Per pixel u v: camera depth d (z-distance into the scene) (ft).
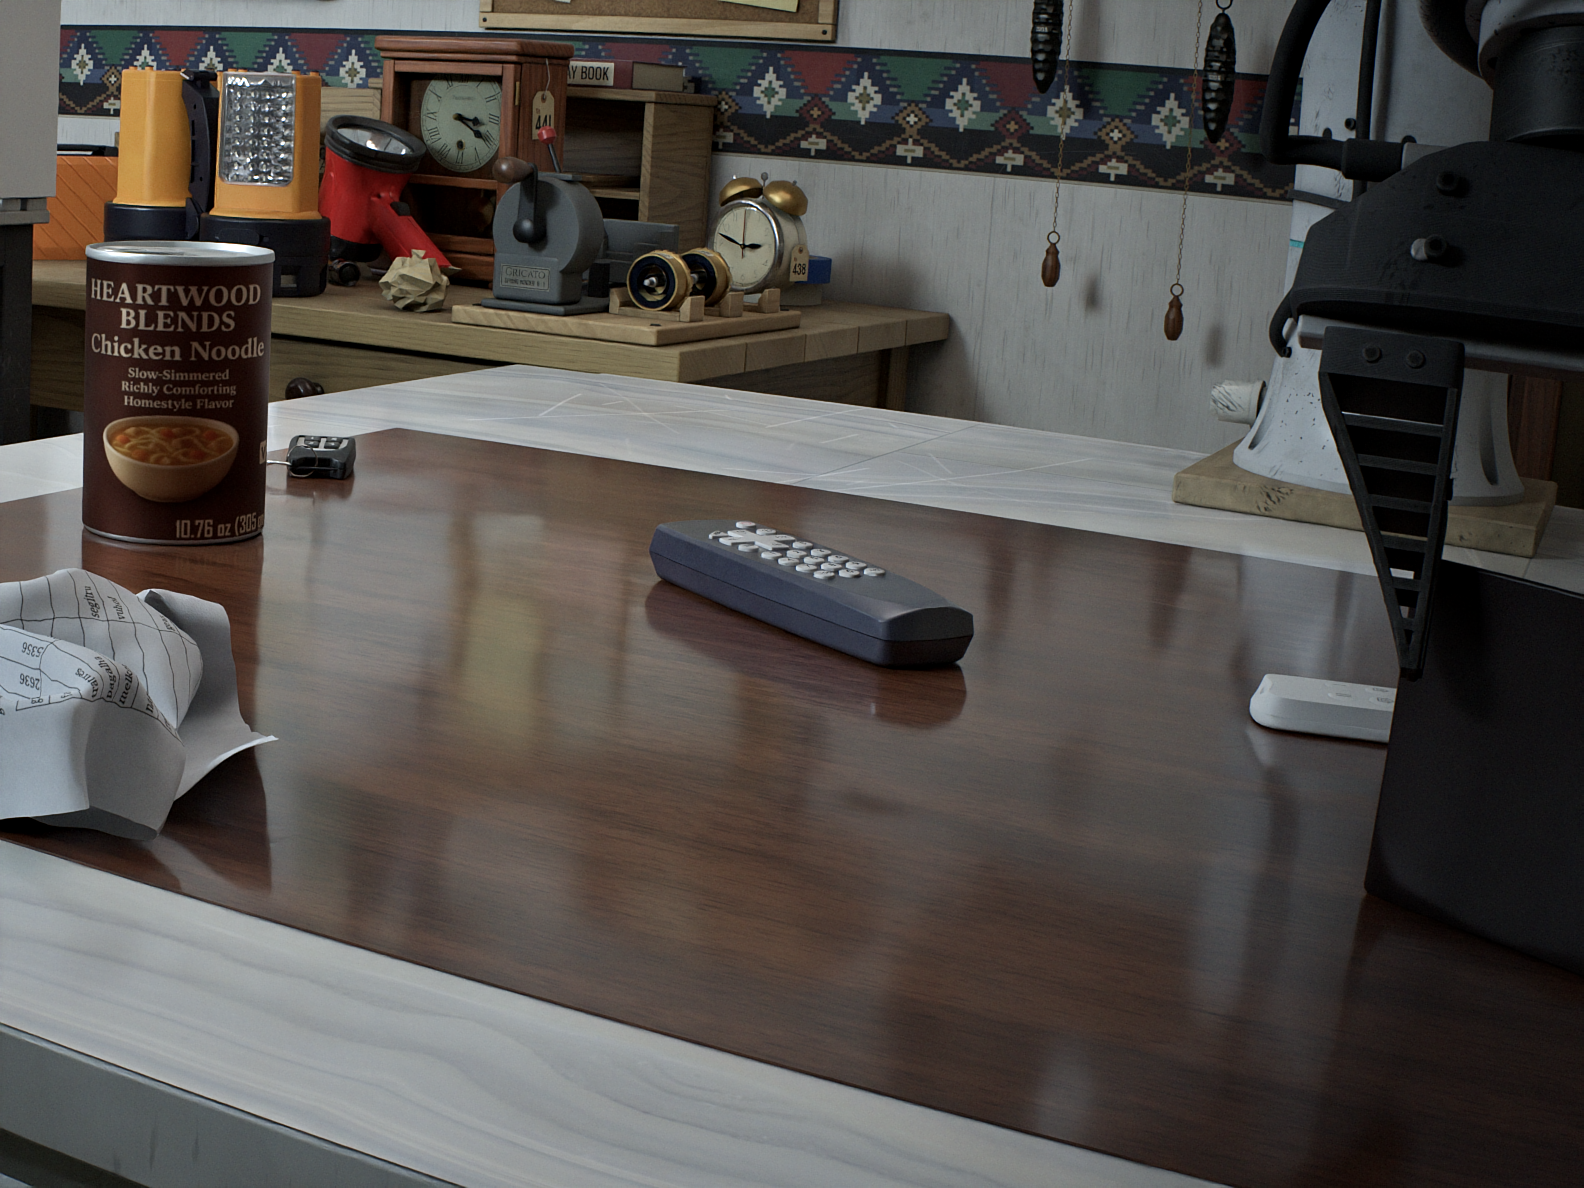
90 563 2.718
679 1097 1.318
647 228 6.622
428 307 6.597
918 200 7.602
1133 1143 1.253
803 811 1.867
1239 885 1.705
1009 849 1.783
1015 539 3.139
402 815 1.820
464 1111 1.292
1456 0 1.729
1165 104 7.011
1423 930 1.605
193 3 9.389
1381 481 1.614
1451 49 1.734
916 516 3.286
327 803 1.843
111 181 7.999
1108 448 4.129
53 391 7.448
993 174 7.419
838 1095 1.325
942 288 7.602
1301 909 1.651
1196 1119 1.285
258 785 1.883
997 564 2.953
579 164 8.316
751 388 6.665
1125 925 1.613
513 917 1.600
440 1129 1.267
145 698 1.741
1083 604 2.725
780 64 7.831
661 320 6.172
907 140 7.589
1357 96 3.316
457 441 3.797
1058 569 2.938
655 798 1.889
